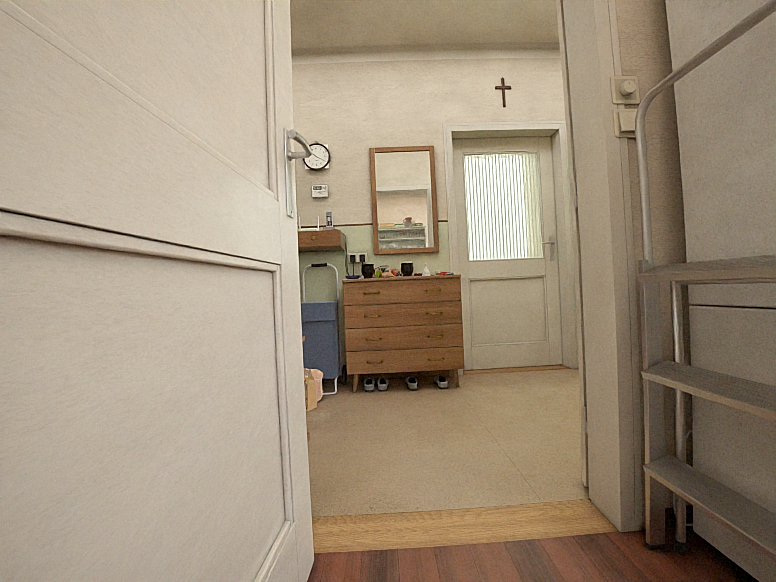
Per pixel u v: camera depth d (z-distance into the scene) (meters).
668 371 0.765
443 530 0.940
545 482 1.150
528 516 0.978
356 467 1.319
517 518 0.972
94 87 0.283
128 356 0.331
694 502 0.672
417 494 1.124
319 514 1.040
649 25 0.902
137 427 0.337
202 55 0.480
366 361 2.262
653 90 0.768
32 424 0.238
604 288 0.931
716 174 0.731
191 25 0.454
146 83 0.368
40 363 0.246
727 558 0.758
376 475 1.255
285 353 0.727
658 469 0.784
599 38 0.895
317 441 1.570
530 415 1.759
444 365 2.272
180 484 0.395
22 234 0.228
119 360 0.320
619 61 0.896
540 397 2.030
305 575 0.769
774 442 0.631
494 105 2.658
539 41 2.623
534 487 1.125
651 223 0.899
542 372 2.601
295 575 0.706
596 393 0.985
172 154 0.386
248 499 0.559
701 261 0.711
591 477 1.020
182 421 0.407
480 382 2.420
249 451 0.573
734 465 0.712
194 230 0.424
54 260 0.261
